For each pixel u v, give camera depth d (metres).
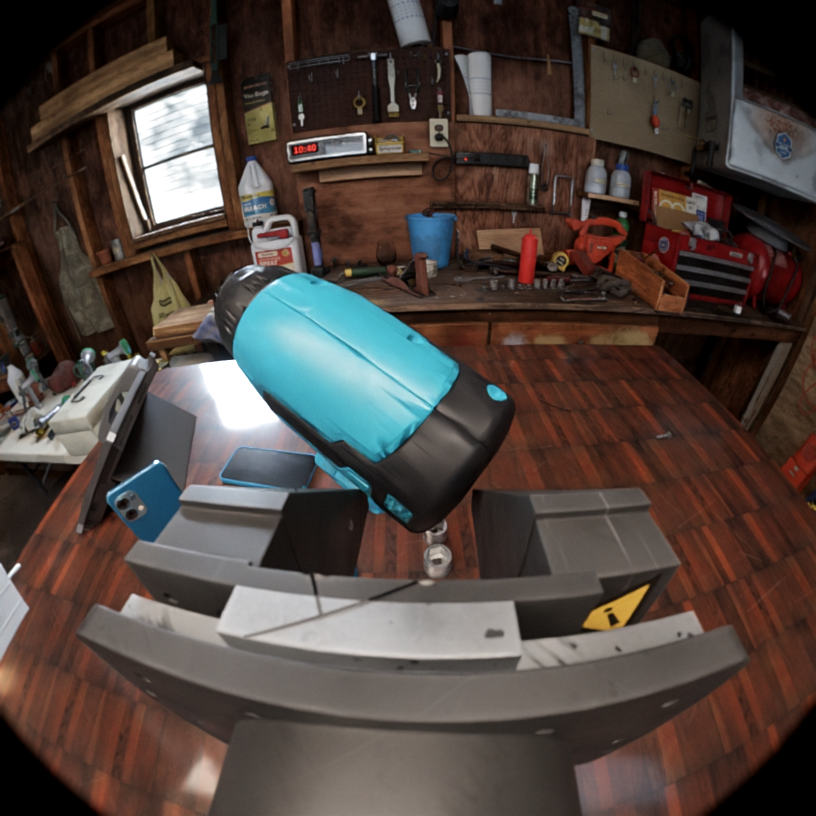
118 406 0.874
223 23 0.753
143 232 1.316
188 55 0.835
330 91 0.973
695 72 0.784
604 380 0.657
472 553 0.381
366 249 1.383
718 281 1.021
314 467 0.499
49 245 1.236
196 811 0.149
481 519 0.122
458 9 0.743
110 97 0.766
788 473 0.986
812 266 0.895
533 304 0.956
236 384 0.706
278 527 0.061
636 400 0.598
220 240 1.273
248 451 0.522
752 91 0.536
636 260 1.020
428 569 0.353
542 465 0.485
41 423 0.862
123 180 1.095
